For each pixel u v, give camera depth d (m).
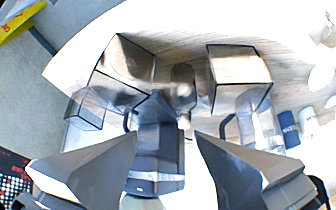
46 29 0.763
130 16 0.140
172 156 0.306
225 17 0.138
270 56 0.182
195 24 0.153
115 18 0.140
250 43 0.168
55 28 0.798
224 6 0.124
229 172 0.053
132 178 0.195
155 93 0.260
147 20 0.148
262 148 0.193
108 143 0.066
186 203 0.498
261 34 0.149
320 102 0.297
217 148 0.066
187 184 0.548
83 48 0.175
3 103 0.440
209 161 0.075
